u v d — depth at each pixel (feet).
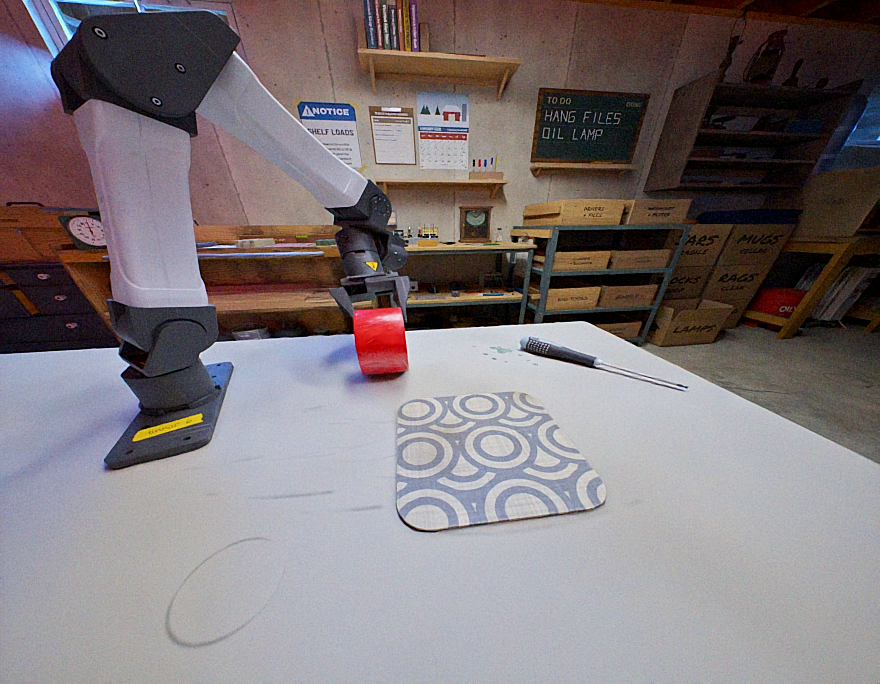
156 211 0.830
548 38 4.892
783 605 0.504
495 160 5.739
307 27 4.425
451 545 0.605
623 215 5.142
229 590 0.533
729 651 0.451
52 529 0.645
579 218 4.904
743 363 5.763
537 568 0.562
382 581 0.544
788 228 6.273
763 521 0.647
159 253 0.860
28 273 4.592
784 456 0.828
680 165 5.584
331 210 1.433
